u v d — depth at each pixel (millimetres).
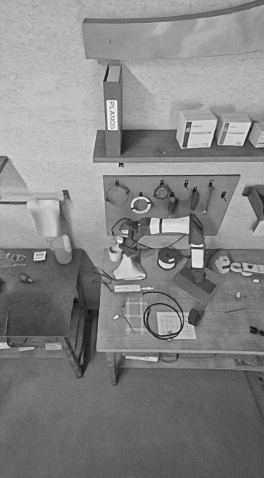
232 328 1266
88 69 898
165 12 799
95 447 1642
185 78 915
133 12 798
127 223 1227
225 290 1410
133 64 886
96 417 1733
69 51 863
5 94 963
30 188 1282
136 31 761
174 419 1725
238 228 1477
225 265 1450
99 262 1741
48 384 1866
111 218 1403
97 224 1465
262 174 1206
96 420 1723
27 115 1017
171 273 1489
